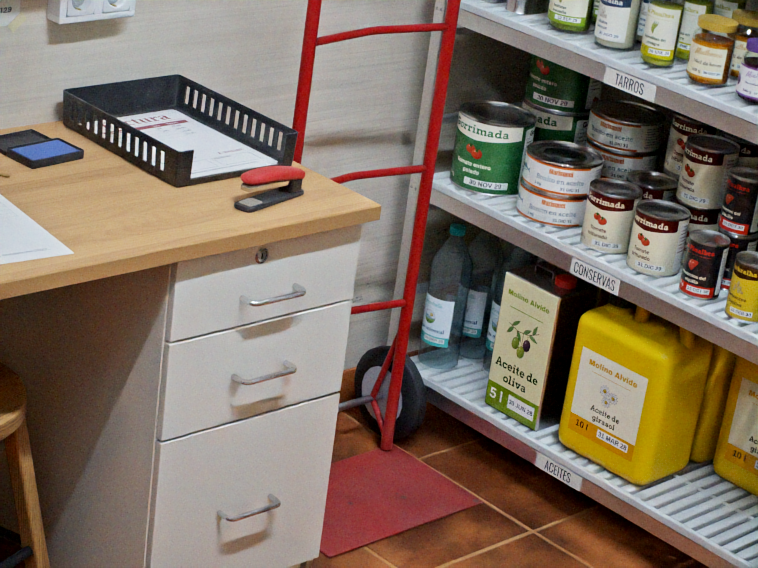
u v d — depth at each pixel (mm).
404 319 3764
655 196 3580
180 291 2886
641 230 3453
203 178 3071
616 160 3717
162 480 3013
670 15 3330
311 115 3702
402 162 3934
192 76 3456
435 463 3881
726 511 3548
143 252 2779
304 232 2993
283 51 3587
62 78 3255
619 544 3665
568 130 3840
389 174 3591
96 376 3083
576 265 3553
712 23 3256
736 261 3308
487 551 3578
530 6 3614
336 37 3351
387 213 3961
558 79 3801
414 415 3862
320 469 3271
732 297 3322
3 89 3178
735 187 3383
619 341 3541
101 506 3145
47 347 3182
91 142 3194
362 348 4068
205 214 2951
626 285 3473
